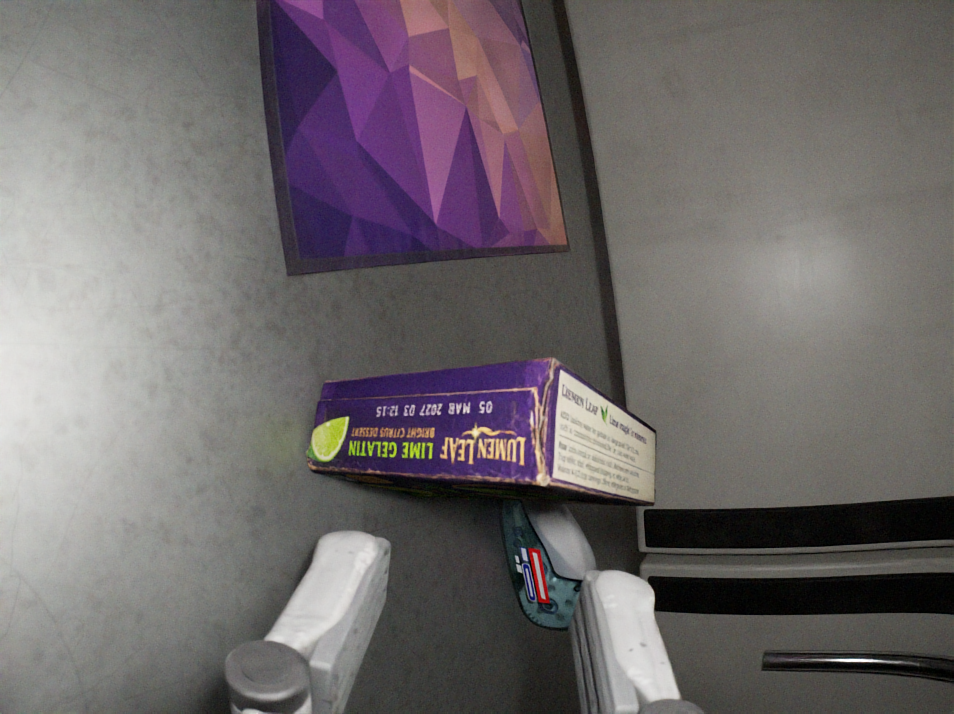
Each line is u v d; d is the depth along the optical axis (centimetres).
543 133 30.8
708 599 35.0
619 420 15.4
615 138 36.2
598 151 36.9
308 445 15.1
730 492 34.4
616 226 36.9
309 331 15.6
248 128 14.0
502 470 11.8
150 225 11.5
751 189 32.1
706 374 34.7
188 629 11.0
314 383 15.6
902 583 28.0
